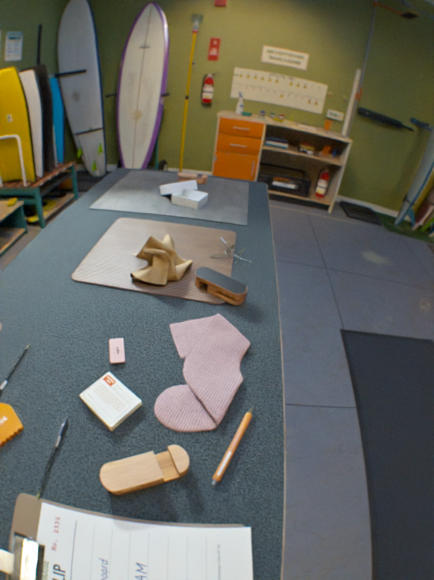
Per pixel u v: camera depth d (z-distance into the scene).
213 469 0.357
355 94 2.562
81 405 0.399
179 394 0.435
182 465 0.330
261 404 0.447
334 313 1.844
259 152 2.756
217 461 0.367
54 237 0.738
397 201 3.381
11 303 0.531
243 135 2.650
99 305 0.566
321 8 1.923
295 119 2.899
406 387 1.421
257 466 0.366
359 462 1.088
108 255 0.691
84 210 0.875
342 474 1.045
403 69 2.222
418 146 2.826
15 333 0.476
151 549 0.254
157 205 0.933
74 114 2.609
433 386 1.431
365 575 0.666
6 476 0.280
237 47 2.383
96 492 0.303
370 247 2.653
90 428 0.374
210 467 0.359
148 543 0.260
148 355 0.493
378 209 3.493
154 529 0.277
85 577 0.203
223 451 0.380
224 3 1.981
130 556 0.241
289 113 2.860
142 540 0.262
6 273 0.600
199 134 3.127
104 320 0.539
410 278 2.334
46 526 0.243
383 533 0.807
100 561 0.227
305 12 1.992
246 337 0.553
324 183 3.023
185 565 0.244
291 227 2.701
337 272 2.219
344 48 2.221
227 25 2.203
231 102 2.839
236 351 0.512
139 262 0.683
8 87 1.372
